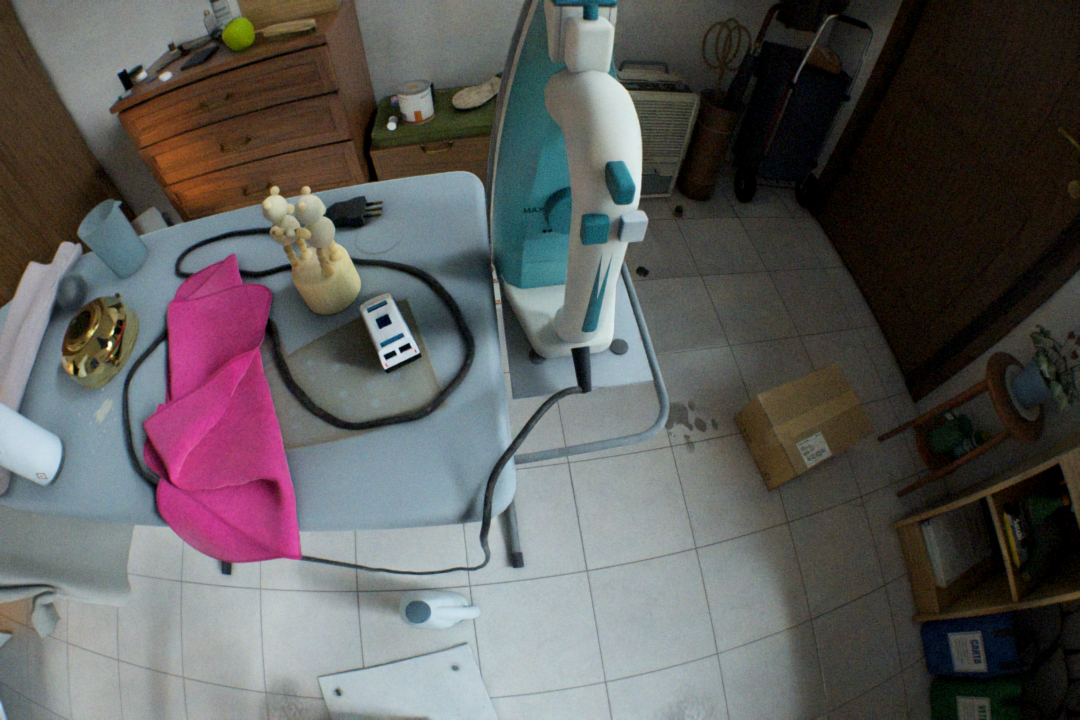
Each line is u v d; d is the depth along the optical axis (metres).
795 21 1.233
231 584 0.979
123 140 1.283
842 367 1.381
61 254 0.392
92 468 0.285
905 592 0.958
